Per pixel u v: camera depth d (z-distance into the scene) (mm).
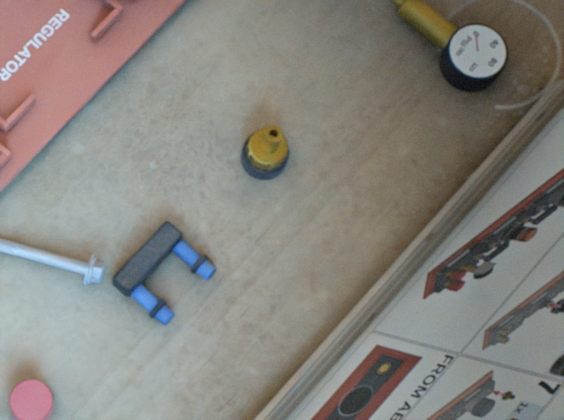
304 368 893
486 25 947
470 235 902
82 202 939
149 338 917
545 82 960
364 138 950
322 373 896
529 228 863
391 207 939
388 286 906
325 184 943
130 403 907
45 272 928
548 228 850
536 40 967
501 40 943
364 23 970
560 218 849
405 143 949
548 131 930
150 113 955
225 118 954
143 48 966
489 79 939
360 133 951
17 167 933
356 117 954
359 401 851
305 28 969
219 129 952
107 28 954
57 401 907
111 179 943
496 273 852
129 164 946
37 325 919
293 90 959
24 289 925
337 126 952
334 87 959
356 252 931
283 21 971
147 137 950
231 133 951
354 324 900
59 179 943
